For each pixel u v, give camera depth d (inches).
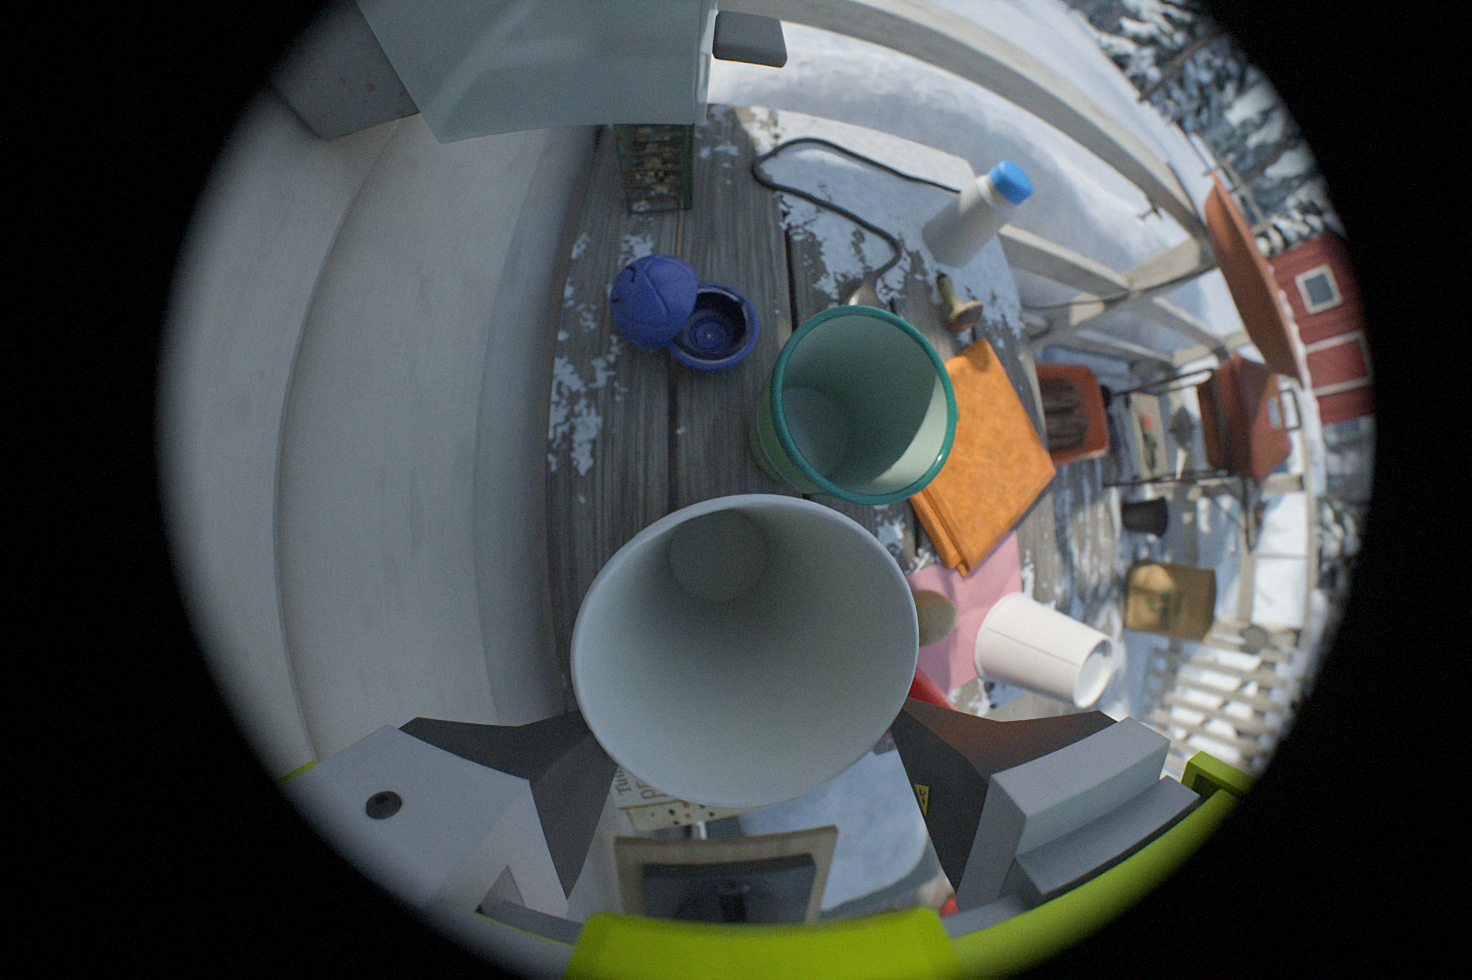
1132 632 49.41
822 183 11.81
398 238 3.53
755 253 10.63
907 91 25.40
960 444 10.49
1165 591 41.11
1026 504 10.78
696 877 5.73
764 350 10.08
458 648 4.48
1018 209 31.92
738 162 11.28
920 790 2.26
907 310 11.40
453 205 4.59
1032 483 10.92
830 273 11.02
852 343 7.08
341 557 2.66
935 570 9.90
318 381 2.54
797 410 9.76
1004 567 10.44
